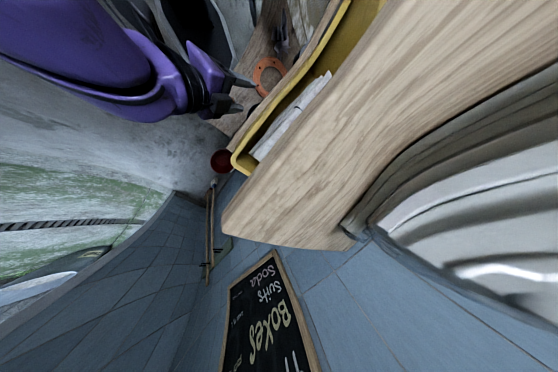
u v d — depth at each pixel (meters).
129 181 1.259
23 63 0.096
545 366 0.177
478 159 0.080
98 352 0.604
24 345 0.590
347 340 0.235
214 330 0.510
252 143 0.371
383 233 0.094
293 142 0.067
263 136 0.353
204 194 1.731
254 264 0.538
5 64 0.892
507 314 0.185
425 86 0.080
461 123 0.108
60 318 0.621
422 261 0.076
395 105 0.080
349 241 0.236
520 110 0.102
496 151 0.080
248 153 0.383
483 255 0.065
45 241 1.372
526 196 0.070
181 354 0.618
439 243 0.069
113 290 0.679
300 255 0.400
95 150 1.082
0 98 0.937
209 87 0.150
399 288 0.216
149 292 0.710
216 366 0.434
